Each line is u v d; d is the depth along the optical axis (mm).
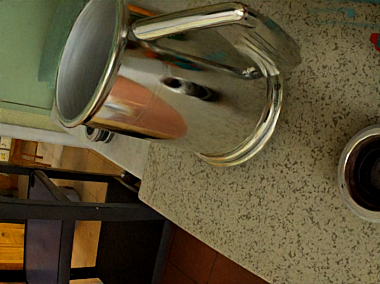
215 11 126
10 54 652
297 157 195
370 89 161
